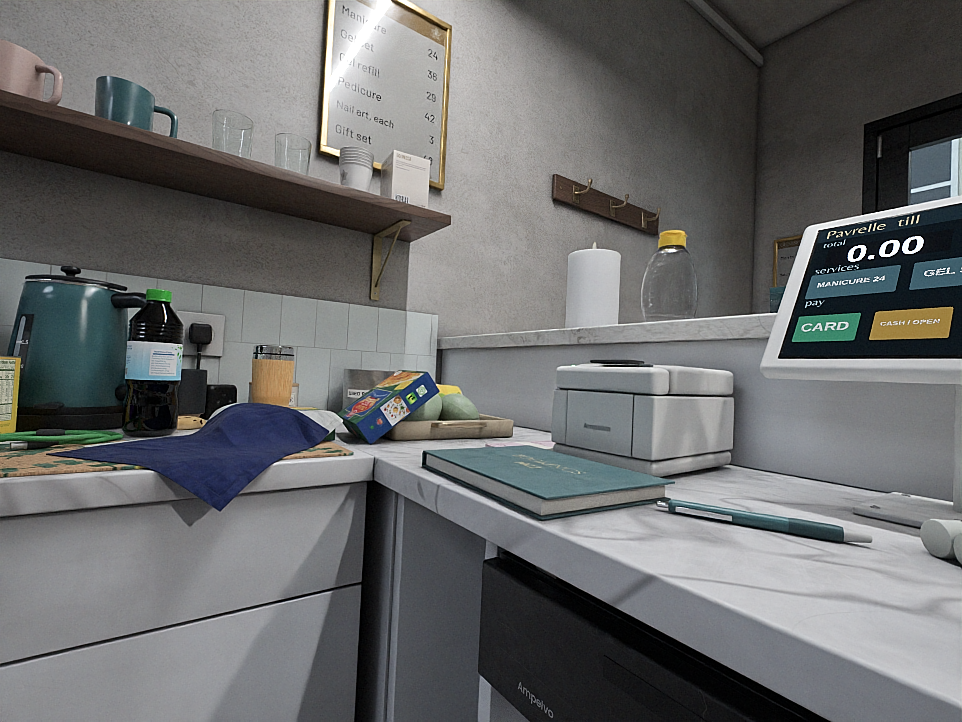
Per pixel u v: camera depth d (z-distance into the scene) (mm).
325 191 884
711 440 566
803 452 563
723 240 2136
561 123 1529
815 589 248
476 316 1335
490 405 1074
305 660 540
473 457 491
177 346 652
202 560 480
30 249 795
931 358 355
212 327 936
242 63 982
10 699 398
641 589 264
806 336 433
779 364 437
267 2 1010
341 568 564
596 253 875
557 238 1521
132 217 875
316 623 547
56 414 648
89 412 673
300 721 537
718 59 2103
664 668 264
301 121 1052
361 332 1126
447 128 1276
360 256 1134
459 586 626
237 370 970
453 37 1286
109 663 436
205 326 909
